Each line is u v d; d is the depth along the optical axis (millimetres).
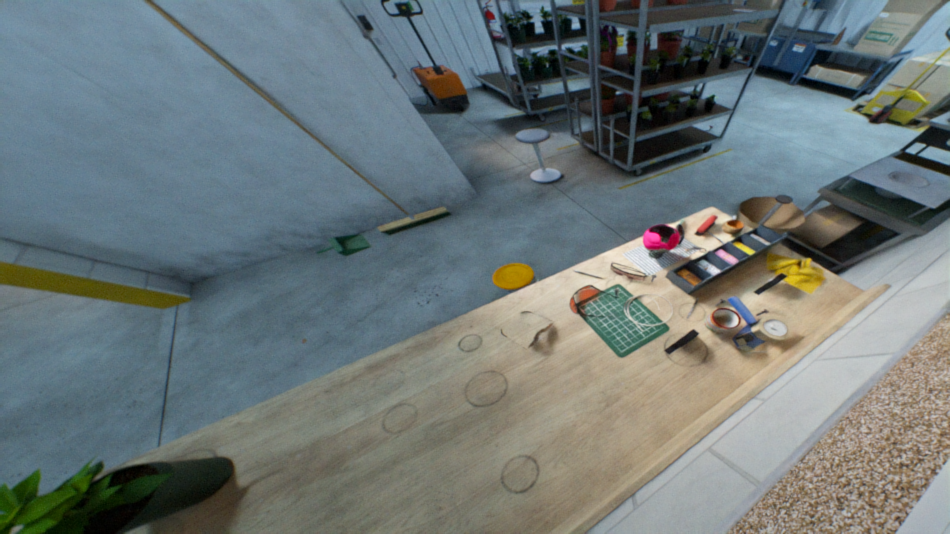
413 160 1984
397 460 606
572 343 783
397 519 545
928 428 260
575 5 2033
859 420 326
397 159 1922
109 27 1020
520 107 3482
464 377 722
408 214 2155
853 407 357
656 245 843
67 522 424
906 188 1366
